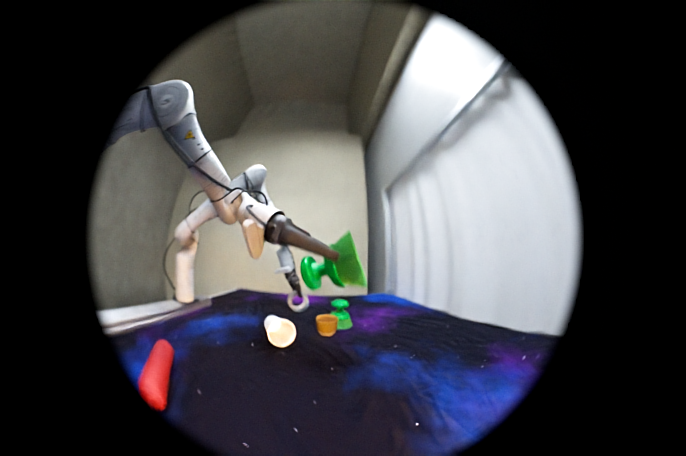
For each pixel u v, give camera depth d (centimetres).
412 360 23.7
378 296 101.9
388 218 119.7
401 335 38.6
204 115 124.8
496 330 18.5
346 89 269.2
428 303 64.1
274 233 21.3
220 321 36.4
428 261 69.9
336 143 179.2
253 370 18.9
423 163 72.2
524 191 14.1
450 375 13.4
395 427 6.0
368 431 6.4
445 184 55.5
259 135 168.1
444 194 57.3
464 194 44.4
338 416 10.2
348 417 9.9
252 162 158.7
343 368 24.5
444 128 42.8
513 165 16.1
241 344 27.6
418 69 44.2
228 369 16.0
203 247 131.8
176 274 31.6
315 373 22.2
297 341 36.5
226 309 49.1
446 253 58.0
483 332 22.0
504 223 25.1
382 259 150.3
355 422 8.6
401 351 29.0
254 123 274.5
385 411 10.1
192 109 9.7
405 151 100.6
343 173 170.7
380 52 62.7
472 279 38.7
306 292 141.7
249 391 12.3
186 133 12.0
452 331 31.5
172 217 127.3
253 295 83.3
